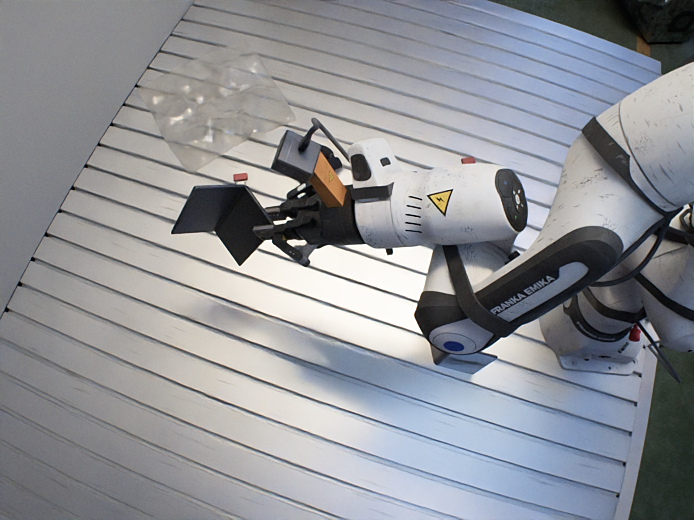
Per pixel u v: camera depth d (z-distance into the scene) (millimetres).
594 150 418
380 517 826
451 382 915
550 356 934
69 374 916
